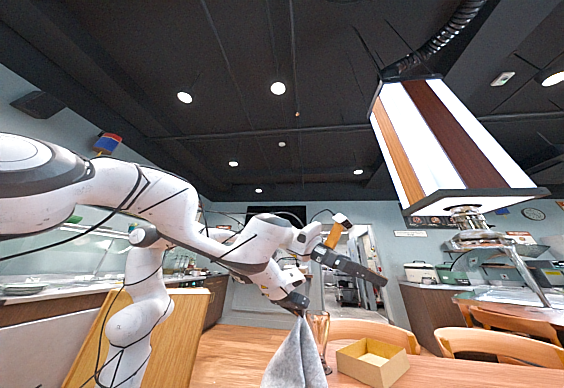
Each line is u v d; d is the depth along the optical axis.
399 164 0.774
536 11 1.175
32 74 1.490
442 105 0.758
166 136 2.506
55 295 1.016
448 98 0.790
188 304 1.158
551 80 1.349
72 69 1.655
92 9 1.410
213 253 0.375
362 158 3.202
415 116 0.753
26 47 1.462
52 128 1.598
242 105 2.219
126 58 1.747
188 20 1.453
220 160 3.442
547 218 3.168
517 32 1.281
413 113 0.764
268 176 3.649
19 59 1.424
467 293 1.547
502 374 0.605
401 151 0.755
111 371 0.505
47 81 1.576
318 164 3.447
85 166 0.252
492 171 0.560
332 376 0.558
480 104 2.081
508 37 1.310
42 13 1.279
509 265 2.750
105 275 1.806
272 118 2.399
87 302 1.174
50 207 0.239
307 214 3.791
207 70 1.828
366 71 1.779
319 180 4.092
